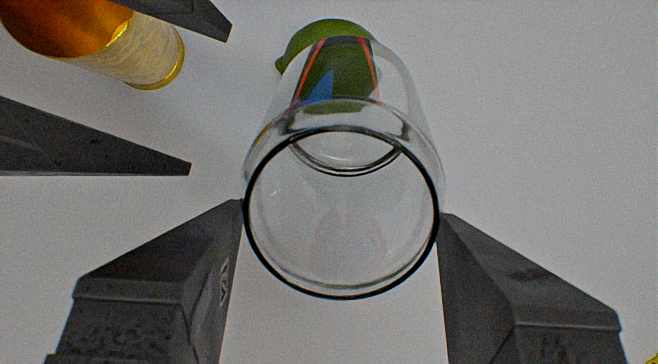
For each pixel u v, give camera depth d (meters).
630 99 0.435
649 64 0.436
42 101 0.408
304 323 0.419
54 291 0.408
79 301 0.130
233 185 0.416
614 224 0.434
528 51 0.430
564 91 0.432
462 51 0.427
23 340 0.407
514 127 0.429
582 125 0.433
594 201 0.433
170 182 0.413
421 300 0.425
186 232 0.172
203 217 0.191
